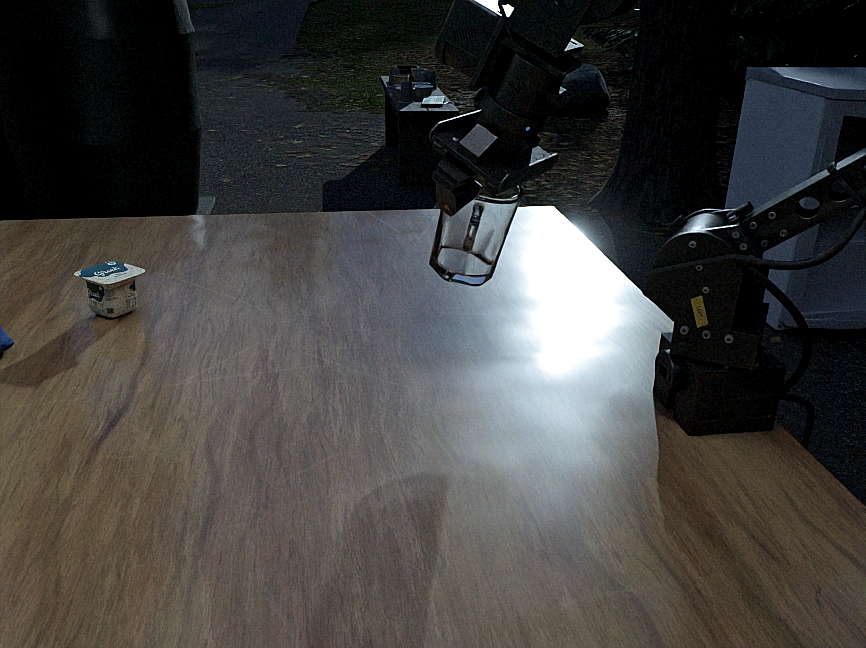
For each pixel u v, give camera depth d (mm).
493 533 605
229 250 1189
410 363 861
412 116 4386
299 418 754
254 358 867
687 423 735
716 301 694
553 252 1203
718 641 511
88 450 700
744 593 551
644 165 4151
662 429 746
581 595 547
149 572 561
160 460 687
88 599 537
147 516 618
